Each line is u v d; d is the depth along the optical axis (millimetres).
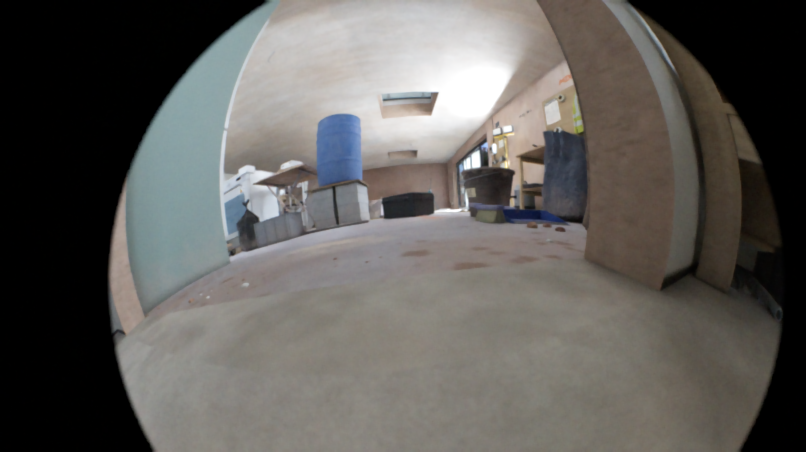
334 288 137
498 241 278
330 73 1155
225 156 1576
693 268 127
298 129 2327
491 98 2443
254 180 1189
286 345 70
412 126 3718
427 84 1984
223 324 80
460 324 87
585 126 123
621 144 94
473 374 59
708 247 79
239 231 1026
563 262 170
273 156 2953
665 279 92
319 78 1164
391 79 1708
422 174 8063
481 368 61
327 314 99
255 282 176
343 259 233
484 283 131
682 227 78
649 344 52
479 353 68
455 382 56
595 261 168
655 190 80
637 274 117
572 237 325
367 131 3548
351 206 1506
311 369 59
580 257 186
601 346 61
